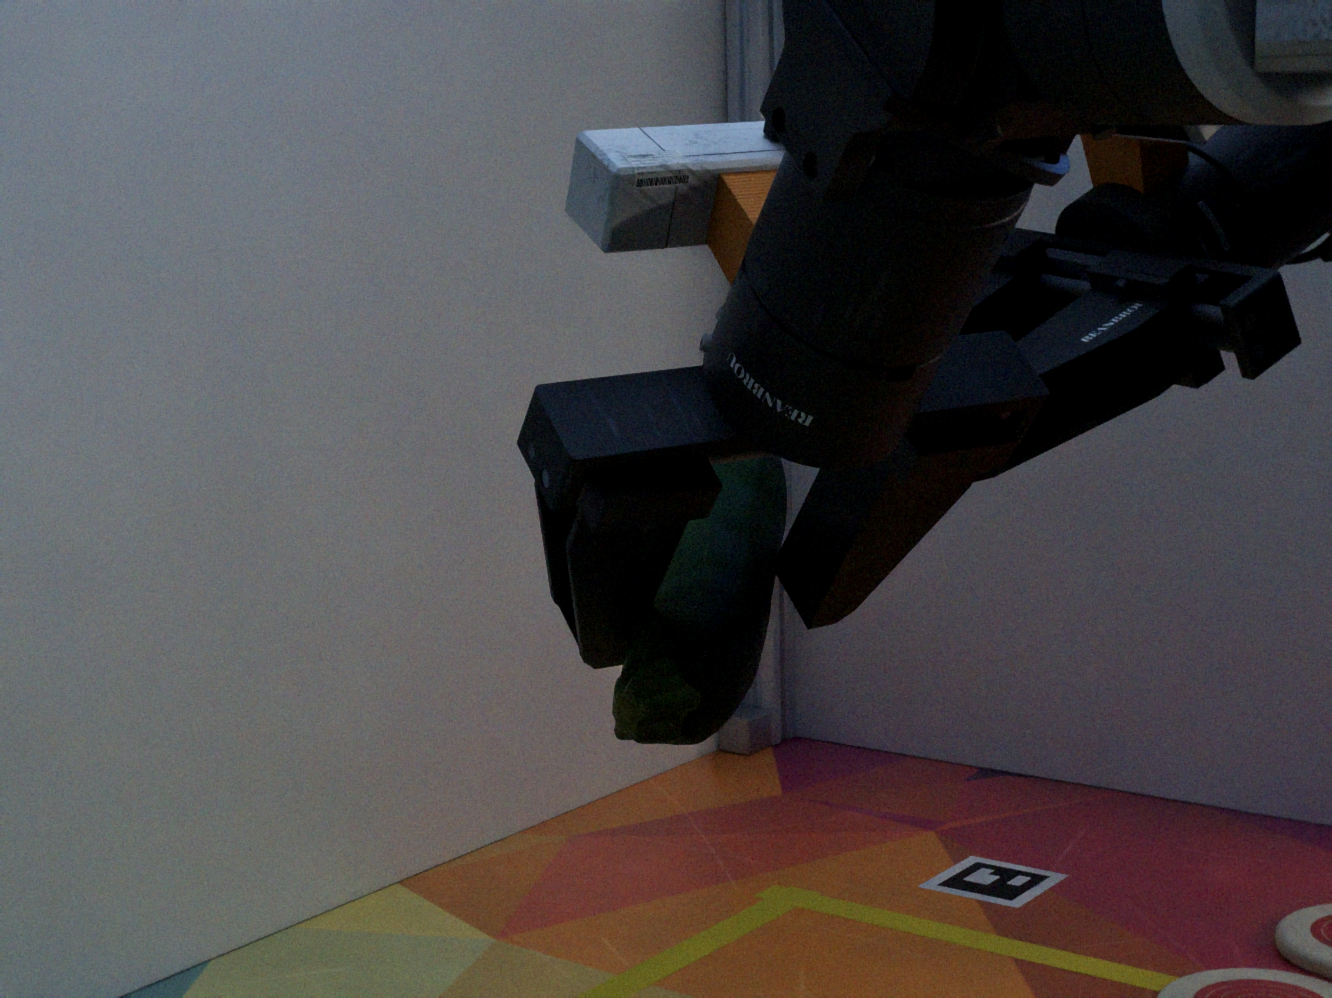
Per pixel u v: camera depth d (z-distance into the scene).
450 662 1.283
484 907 1.214
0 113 0.999
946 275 0.496
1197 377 0.643
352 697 1.217
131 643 1.085
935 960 1.117
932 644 1.470
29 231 1.017
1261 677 1.330
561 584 0.600
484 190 1.277
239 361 1.130
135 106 1.062
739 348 0.532
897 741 1.499
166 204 1.082
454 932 1.176
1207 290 0.637
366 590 1.220
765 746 1.520
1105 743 1.402
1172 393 1.339
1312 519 1.296
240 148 1.120
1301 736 1.320
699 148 0.562
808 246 0.500
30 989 1.049
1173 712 1.369
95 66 1.041
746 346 0.529
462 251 1.265
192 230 1.097
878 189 0.480
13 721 1.029
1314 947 1.095
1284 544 1.309
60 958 1.062
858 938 1.151
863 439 0.536
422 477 1.251
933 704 1.477
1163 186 0.670
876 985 1.085
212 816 1.137
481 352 1.286
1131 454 1.362
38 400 1.028
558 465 0.525
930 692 1.477
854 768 1.468
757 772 1.465
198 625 1.120
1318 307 1.276
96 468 1.059
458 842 1.301
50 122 1.022
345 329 1.192
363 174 1.194
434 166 1.241
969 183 0.485
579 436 0.524
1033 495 1.408
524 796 1.349
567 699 1.378
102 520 1.064
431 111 1.235
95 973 1.081
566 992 1.087
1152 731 1.380
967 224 0.486
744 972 1.107
